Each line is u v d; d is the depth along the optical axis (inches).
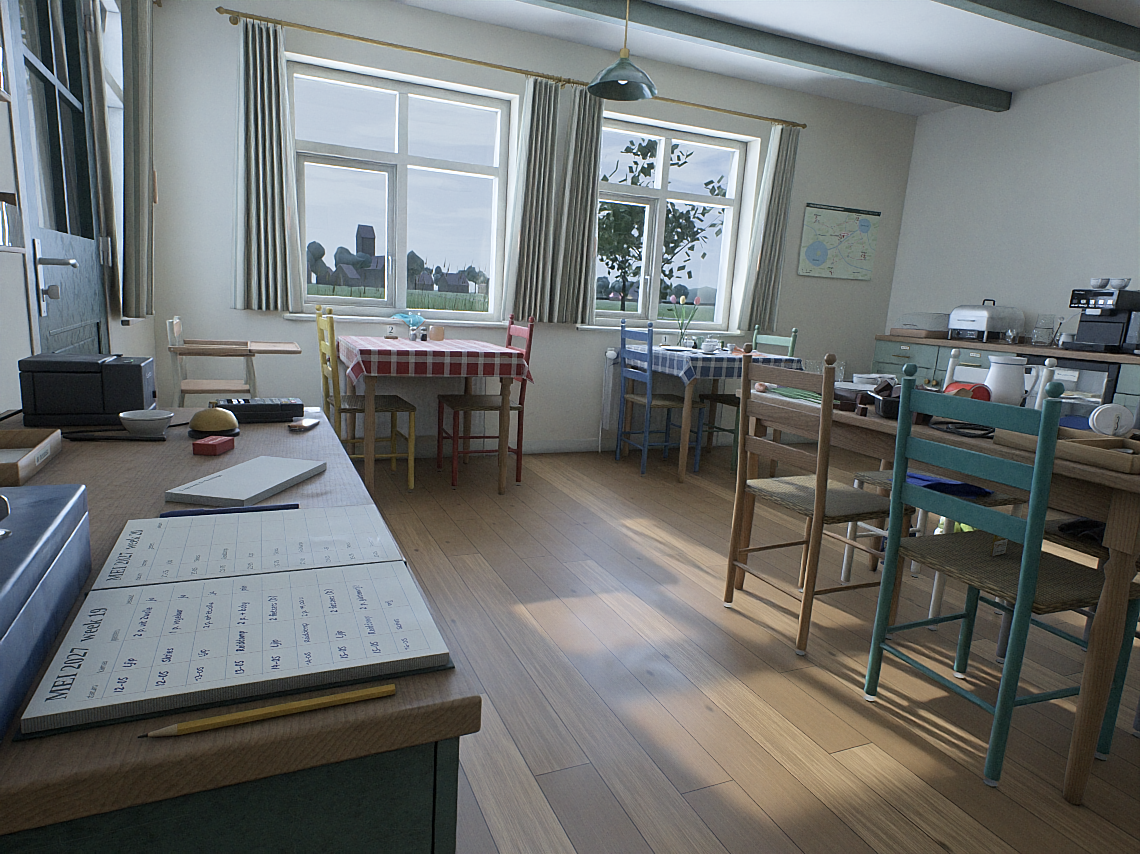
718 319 208.81
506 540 118.50
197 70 139.25
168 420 50.71
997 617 99.71
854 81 185.16
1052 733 72.50
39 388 50.74
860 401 85.14
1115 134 166.55
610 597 98.30
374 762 20.21
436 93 163.26
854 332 221.13
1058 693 64.48
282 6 142.87
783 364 165.82
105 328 96.06
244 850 19.18
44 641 20.83
